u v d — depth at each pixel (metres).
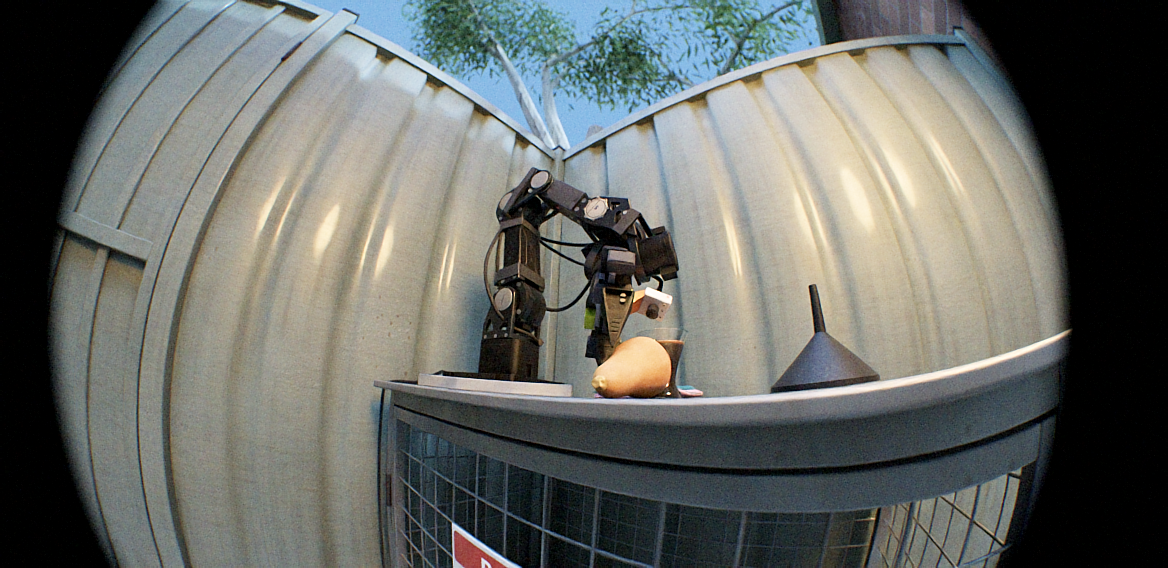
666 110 0.782
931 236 0.257
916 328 0.279
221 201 0.289
